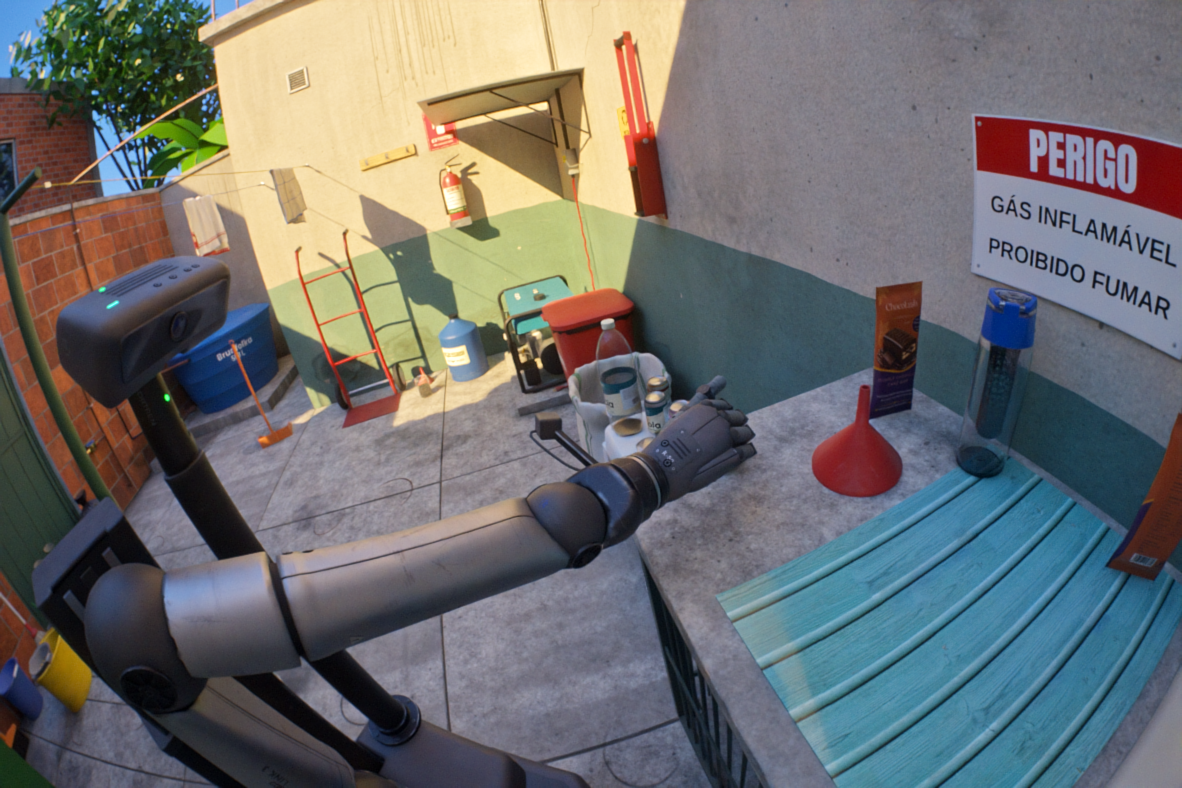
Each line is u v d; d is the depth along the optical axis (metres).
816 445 0.617
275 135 2.316
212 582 0.195
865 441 0.523
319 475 2.284
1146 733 0.130
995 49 0.352
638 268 1.974
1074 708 0.205
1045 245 0.391
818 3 0.580
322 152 2.484
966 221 0.502
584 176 2.408
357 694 0.455
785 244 0.936
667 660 0.807
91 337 0.174
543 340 2.716
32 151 2.476
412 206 2.830
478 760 0.475
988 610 0.330
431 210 2.882
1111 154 0.268
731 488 0.577
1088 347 0.369
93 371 0.182
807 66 0.675
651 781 0.862
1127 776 0.104
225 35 1.864
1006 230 0.440
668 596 0.450
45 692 0.609
